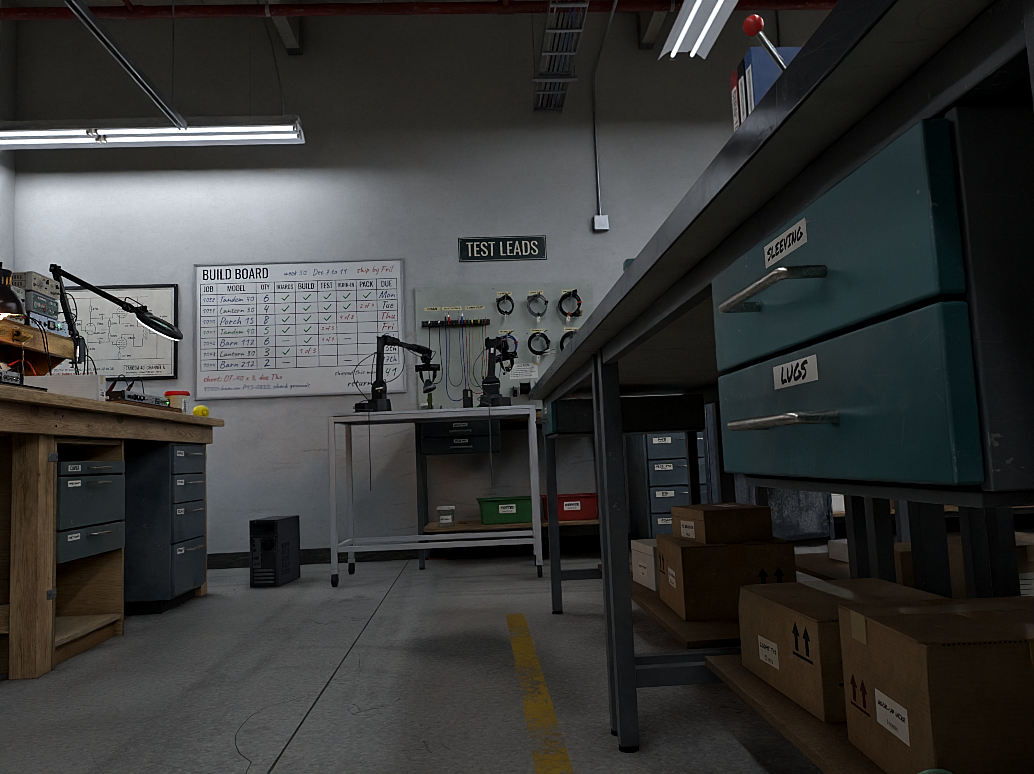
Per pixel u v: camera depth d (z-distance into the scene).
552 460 3.220
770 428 0.720
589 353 1.854
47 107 5.316
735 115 2.156
